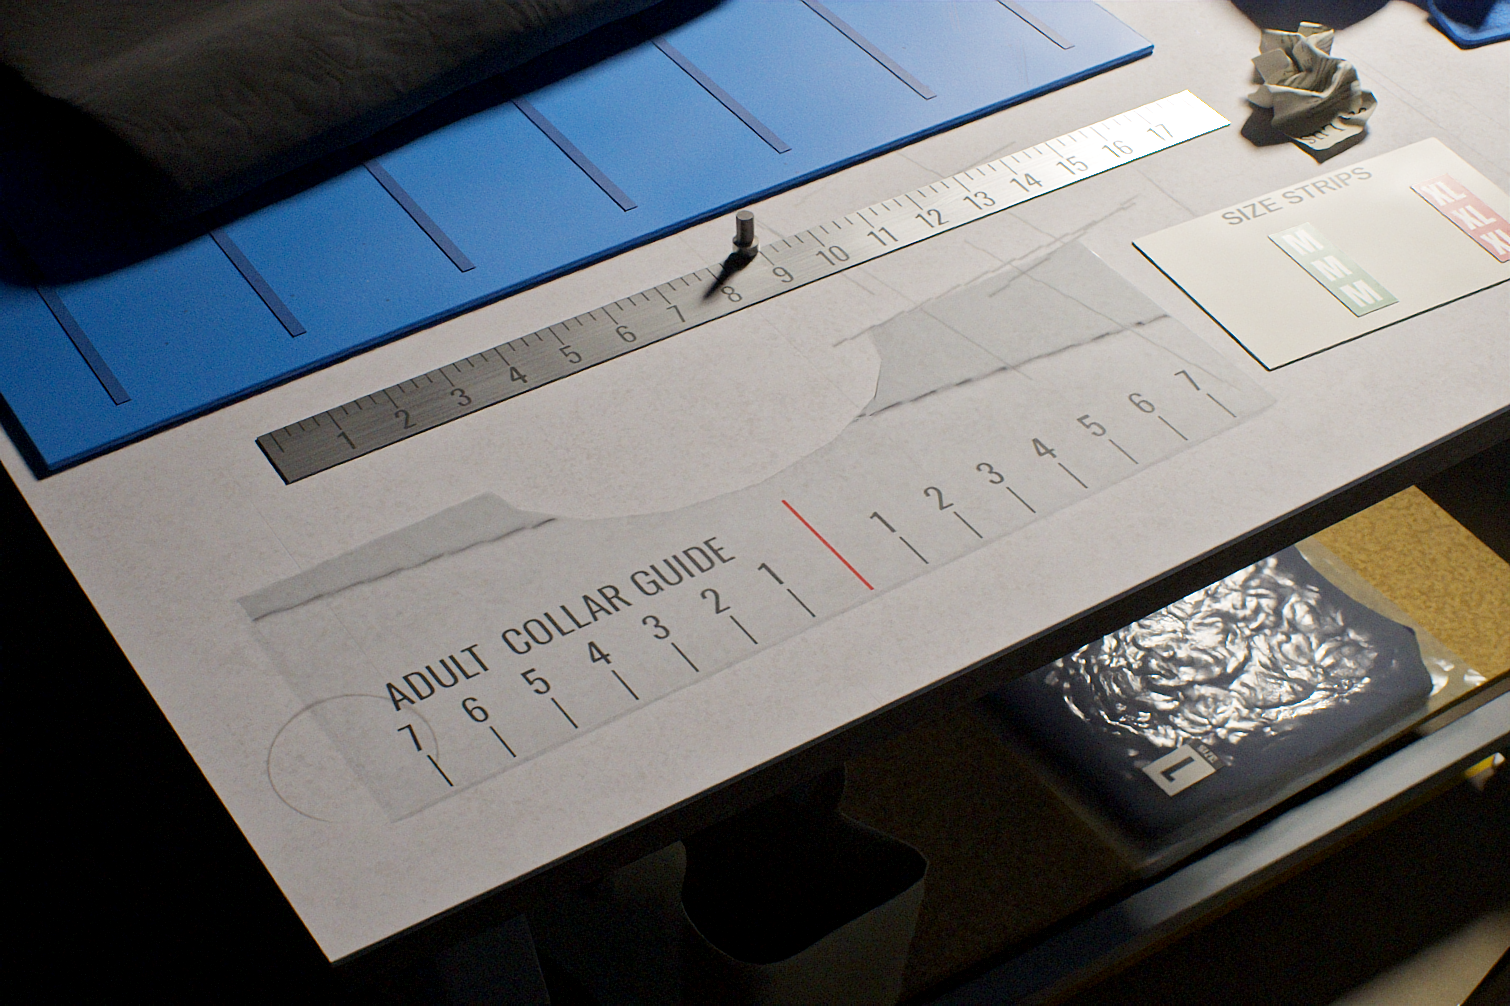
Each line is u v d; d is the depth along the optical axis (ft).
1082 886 4.784
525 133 3.331
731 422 2.947
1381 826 5.584
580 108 3.369
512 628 2.711
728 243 3.182
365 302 3.089
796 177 3.256
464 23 3.297
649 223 3.190
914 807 4.929
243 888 5.509
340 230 3.191
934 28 3.494
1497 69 3.443
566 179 3.258
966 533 2.813
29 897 5.491
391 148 3.313
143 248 3.173
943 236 3.187
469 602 2.749
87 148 3.196
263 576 2.780
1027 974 4.709
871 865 3.922
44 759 5.777
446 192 3.243
